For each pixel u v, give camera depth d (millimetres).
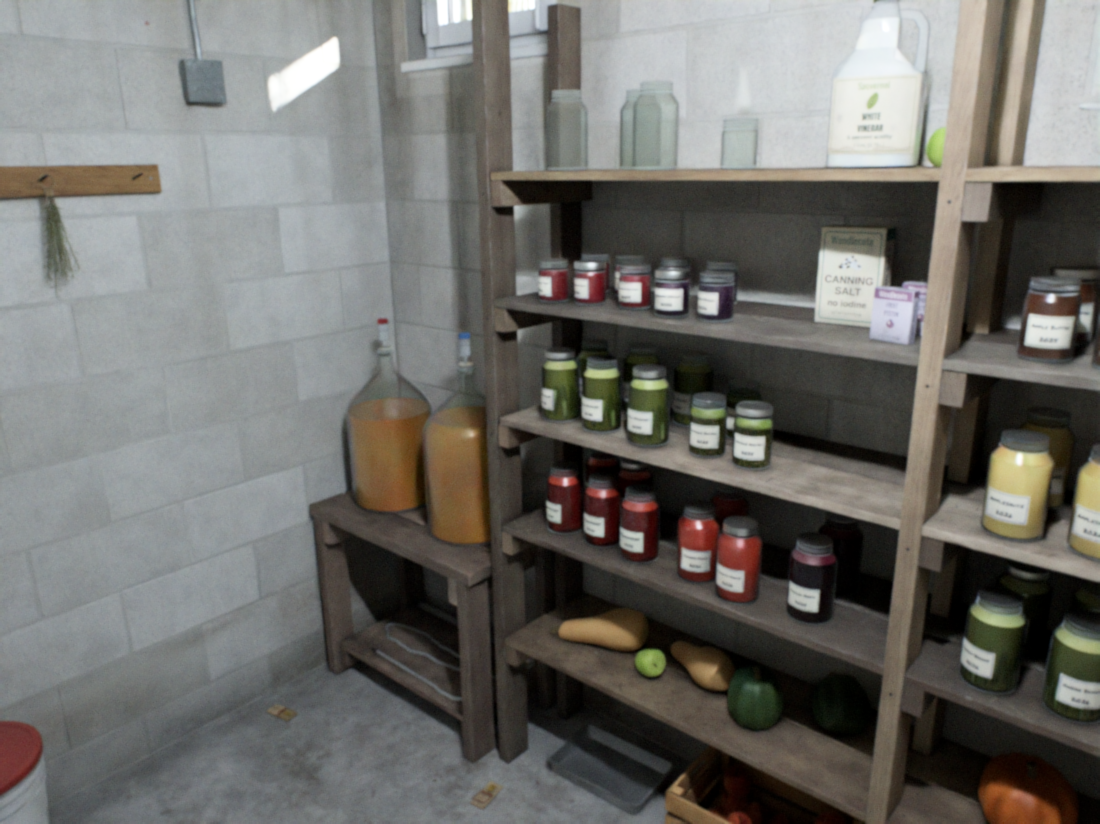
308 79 2480
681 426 2024
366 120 2655
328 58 2516
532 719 2625
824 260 1658
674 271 1728
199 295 2348
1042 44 1479
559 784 2349
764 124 1852
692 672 2053
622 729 2572
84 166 2050
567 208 2187
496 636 2329
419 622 2964
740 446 1724
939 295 1353
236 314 2442
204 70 2207
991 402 1668
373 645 2827
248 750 2506
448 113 2486
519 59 2266
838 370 1863
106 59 2065
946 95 1598
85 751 2336
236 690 2671
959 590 1761
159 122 2183
